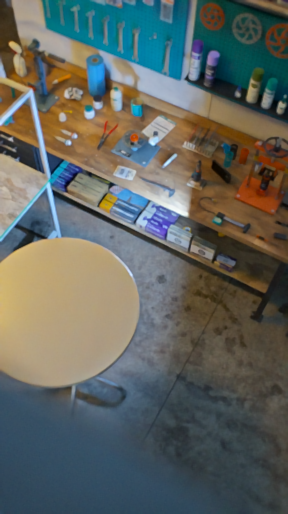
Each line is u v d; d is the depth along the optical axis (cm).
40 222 406.8
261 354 350.7
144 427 324.1
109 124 340.2
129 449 12.1
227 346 353.5
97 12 311.0
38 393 12.8
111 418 326.8
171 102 339.6
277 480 308.6
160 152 327.6
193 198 308.2
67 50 353.4
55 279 255.0
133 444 318.6
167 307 368.7
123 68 338.7
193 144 324.8
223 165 321.8
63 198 419.8
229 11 265.2
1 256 389.7
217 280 380.9
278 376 342.7
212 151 326.9
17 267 258.4
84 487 11.5
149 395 334.9
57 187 397.2
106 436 12.2
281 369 345.3
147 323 361.9
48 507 11.3
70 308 246.7
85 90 357.4
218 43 283.3
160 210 380.7
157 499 11.4
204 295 374.2
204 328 360.3
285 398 334.9
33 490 11.4
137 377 341.2
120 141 330.6
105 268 258.7
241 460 314.4
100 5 305.8
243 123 321.1
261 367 345.9
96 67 332.2
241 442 320.0
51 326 241.7
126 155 324.2
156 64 318.2
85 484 11.5
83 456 11.8
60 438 12.0
